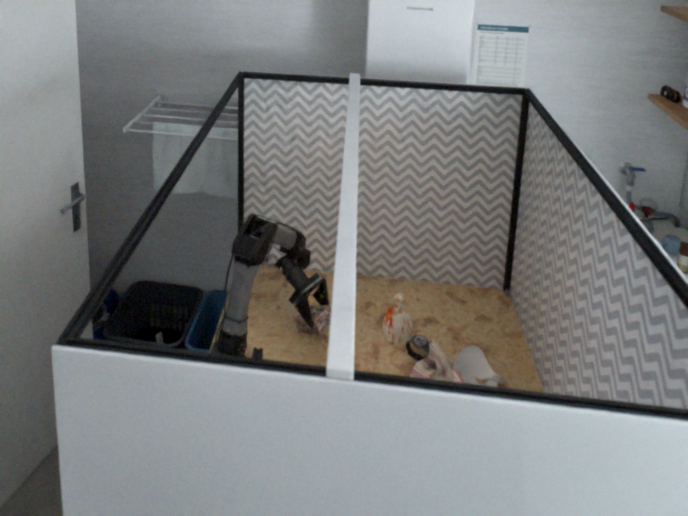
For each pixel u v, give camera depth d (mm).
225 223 2872
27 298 2194
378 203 2121
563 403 764
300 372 805
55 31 2194
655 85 2429
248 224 1710
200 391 820
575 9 2422
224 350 1630
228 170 2418
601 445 758
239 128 2113
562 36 2451
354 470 813
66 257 2363
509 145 2019
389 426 792
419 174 2081
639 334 1161
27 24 2071
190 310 2951
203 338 3005
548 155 1748
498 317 1984
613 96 2464
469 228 2096
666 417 747
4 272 2083
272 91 2091
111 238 2993
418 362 1752
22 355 2198
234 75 2718
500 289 2123
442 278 2146
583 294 1445
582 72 2466
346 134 1538
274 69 2681
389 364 1780
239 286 1646
